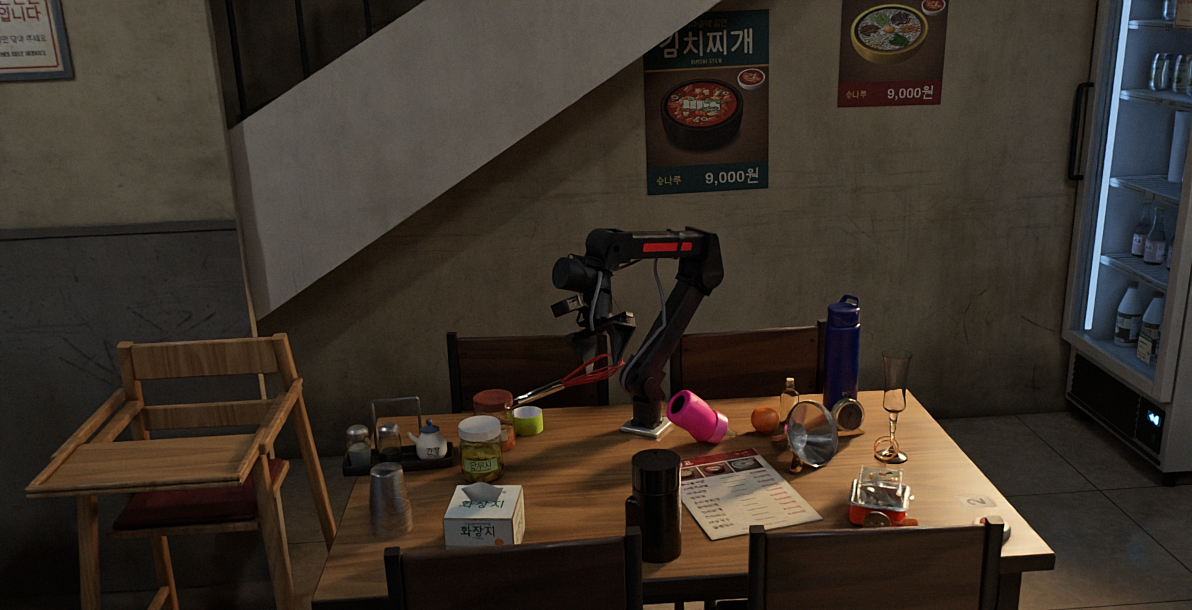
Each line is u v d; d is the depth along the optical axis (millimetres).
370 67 2425
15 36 2297
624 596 1516
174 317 2526
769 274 3609
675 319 2093
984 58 3435
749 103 3417
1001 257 3657
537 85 2468
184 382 2579
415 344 3587
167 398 2588
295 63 3270
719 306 3631
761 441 2074
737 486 1888
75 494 1922
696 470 1954
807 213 3552
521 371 2365
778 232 3564
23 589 2719
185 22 2324
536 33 2431
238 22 3219
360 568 1668
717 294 3616
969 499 1822
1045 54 3447
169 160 2414
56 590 2727
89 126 2376
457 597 1485
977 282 3679
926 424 2128
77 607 2751
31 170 2396
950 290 3680
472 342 2344
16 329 2505
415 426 2196
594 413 2233
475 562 1471
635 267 3563
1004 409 3843
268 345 2362
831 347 2128
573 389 2377
